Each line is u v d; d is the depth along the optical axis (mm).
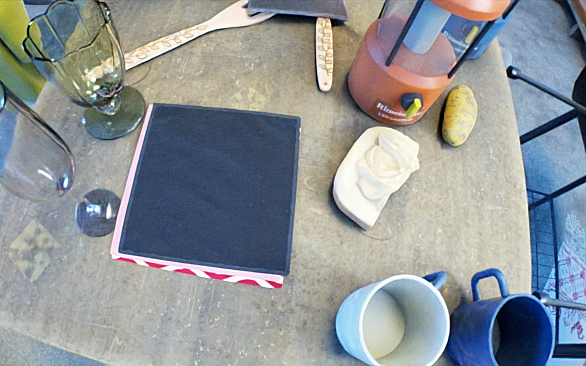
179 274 351
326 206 374
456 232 362
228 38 454
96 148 399
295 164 385
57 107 420
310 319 335
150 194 375
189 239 359
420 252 356
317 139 401
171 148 393
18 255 356
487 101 425
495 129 409
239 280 347
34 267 351
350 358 321
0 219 370
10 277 347
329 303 340
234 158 387
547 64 1457
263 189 375
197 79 430
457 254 354
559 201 1193
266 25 463
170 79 431
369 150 357
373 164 342
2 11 393
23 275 348
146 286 346
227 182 378
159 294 344
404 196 377
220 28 461
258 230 362
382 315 331
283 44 450
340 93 423
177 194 375
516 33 1524
